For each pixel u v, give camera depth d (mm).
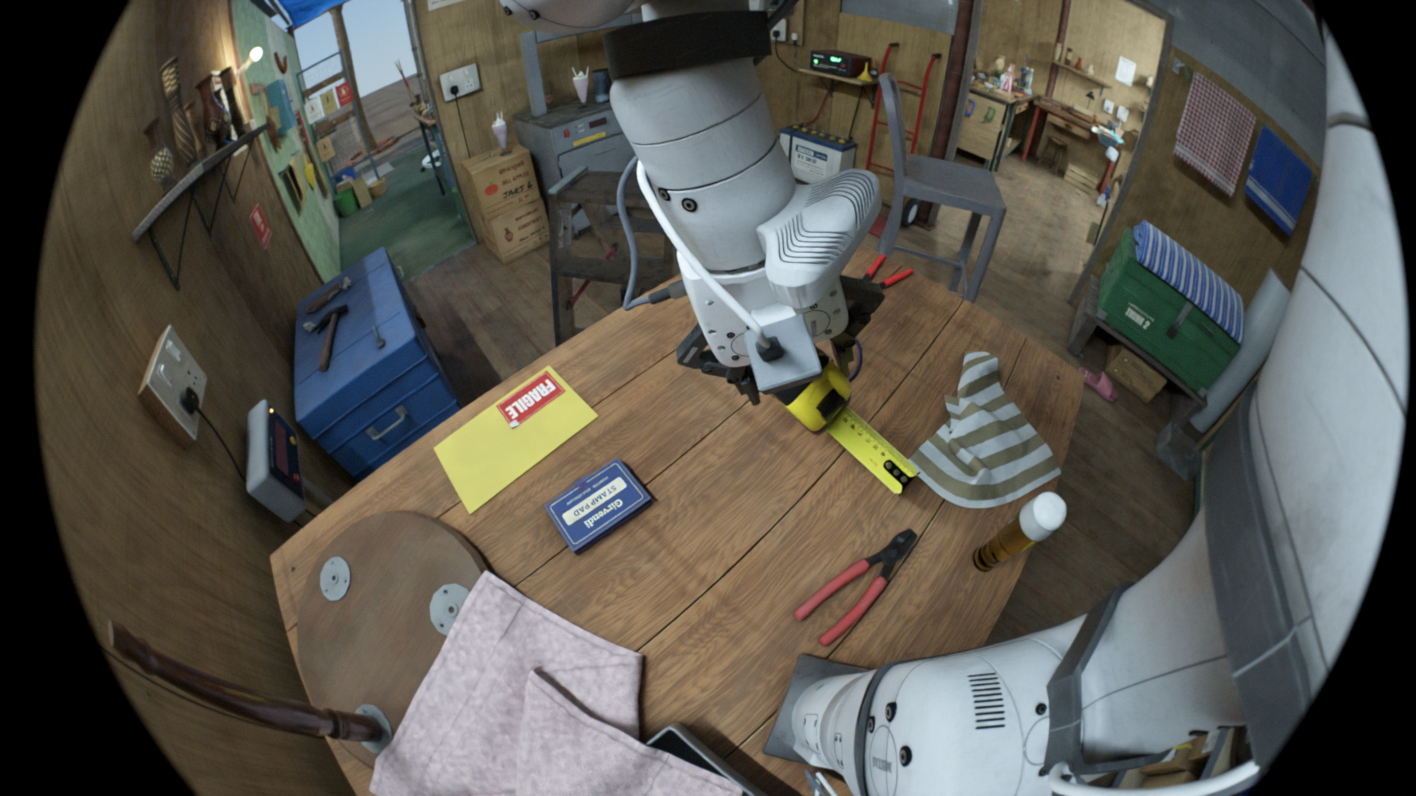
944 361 660
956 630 374
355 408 910
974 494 479
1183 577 54
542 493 509
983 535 452
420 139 4849
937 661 127
